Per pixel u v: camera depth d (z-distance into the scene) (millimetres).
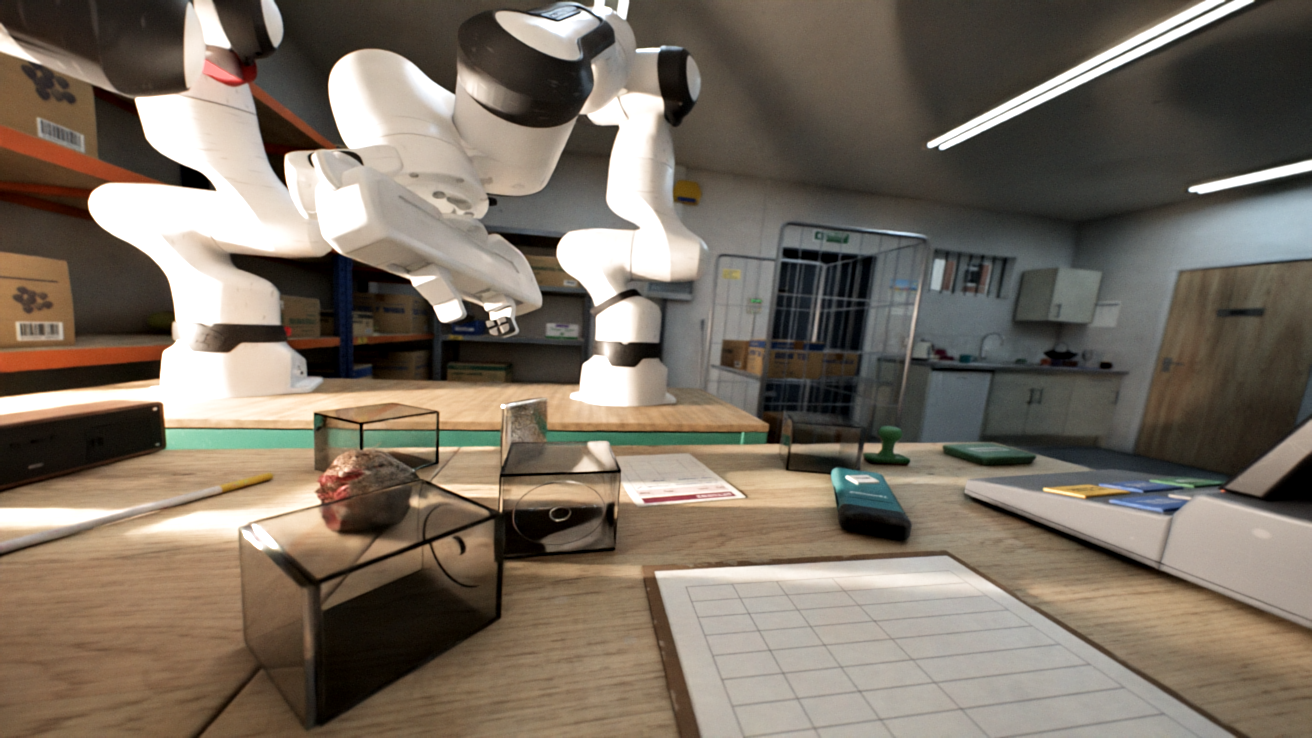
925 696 182
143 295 1317
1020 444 3620
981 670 199
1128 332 3641
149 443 440
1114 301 3745
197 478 386
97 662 182
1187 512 284
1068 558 317
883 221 3602
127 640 195
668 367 3403
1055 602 261
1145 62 1798
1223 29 1598
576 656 199
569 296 3152
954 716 173
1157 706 183
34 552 260
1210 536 274
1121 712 179
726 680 186
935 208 3687
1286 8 1489
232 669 182
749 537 325
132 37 237
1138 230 3615
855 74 1976
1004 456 561
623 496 393
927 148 2548
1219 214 3164
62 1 217
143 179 836
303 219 630
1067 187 3202
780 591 253
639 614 231
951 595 257
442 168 319
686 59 601
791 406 3920
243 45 493
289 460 445
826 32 1716
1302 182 2810
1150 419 3483
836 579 269
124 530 290
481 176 401
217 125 548
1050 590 274
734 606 237
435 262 283
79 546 269
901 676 193
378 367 2405
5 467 339
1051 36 1676
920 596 255
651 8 1635
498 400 705
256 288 631
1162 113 2168
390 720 163
